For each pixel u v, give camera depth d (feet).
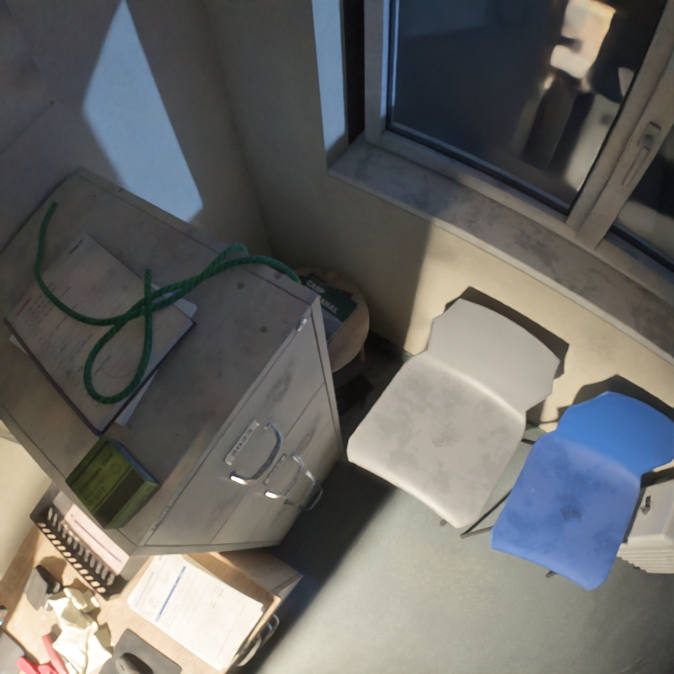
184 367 2.184
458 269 4.229
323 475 5.805
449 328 4.615
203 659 3.094
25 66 2.033
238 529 3.360
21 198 2.596
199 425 2.068
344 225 4.751
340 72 3.354
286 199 4.964
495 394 4.871
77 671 3.034
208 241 2.468
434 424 4.890
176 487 1.955
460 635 5.148
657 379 3.570
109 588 3.420
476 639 5.104
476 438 4.790
